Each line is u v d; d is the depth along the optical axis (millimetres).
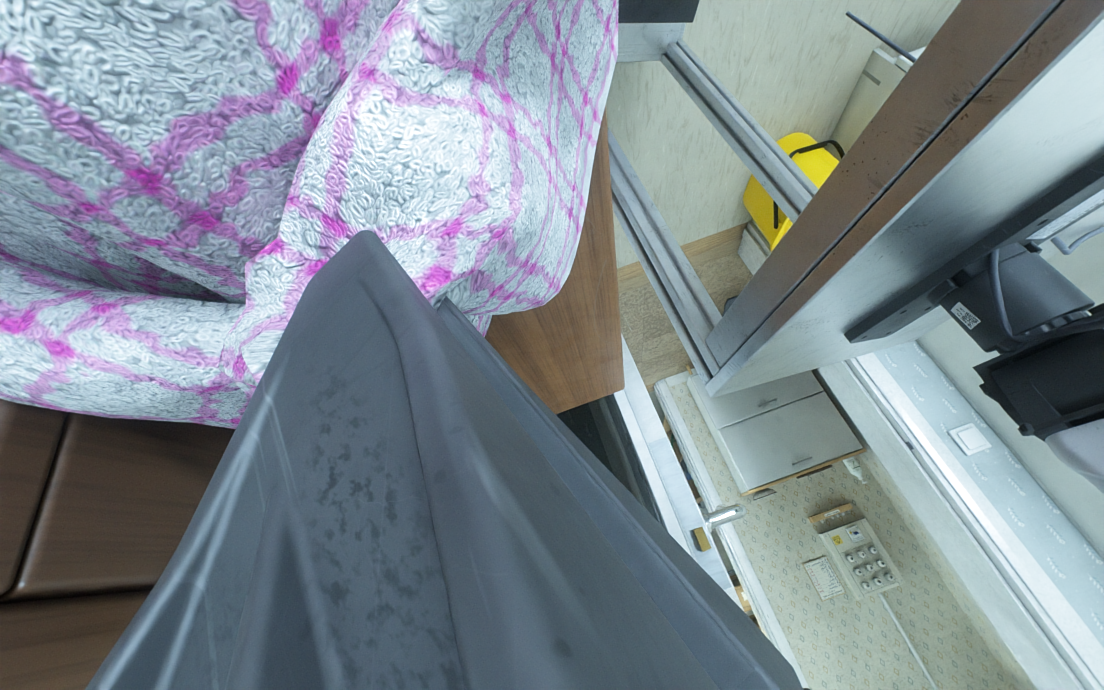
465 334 58
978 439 1164
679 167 1286
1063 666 964
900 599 2283
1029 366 263
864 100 1213
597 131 123
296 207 55
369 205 56
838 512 2472
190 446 103
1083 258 853
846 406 1447
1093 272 845
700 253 1747
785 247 295
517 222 67
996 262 276
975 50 173
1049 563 1030
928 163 197
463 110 56
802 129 1312
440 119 53
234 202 54
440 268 57
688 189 1385
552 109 88
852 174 236
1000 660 2086
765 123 1242
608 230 188
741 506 462
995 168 204
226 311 72
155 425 96
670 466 444
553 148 89
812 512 2539
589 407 1402
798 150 1237
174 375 67
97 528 78
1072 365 244
